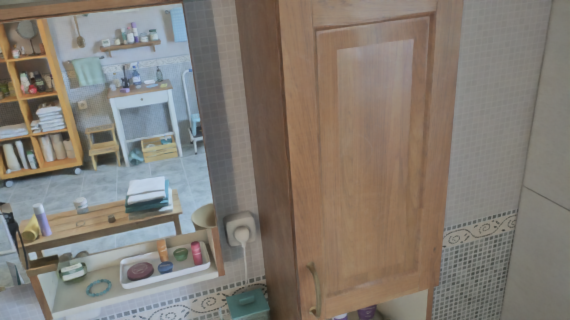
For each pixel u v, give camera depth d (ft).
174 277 3.832
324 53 2.739
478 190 5.057
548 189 4.851
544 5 4.388
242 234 4.103
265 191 3.810
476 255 5.452
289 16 2.571
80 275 3.842
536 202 5.044
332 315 3.562
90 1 2.757
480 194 5.089
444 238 5.183
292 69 2.696
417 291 3.747
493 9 4.237
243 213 4.226
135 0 2.828
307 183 3.030
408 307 4.284
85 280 3.894
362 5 2.675
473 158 4.857
